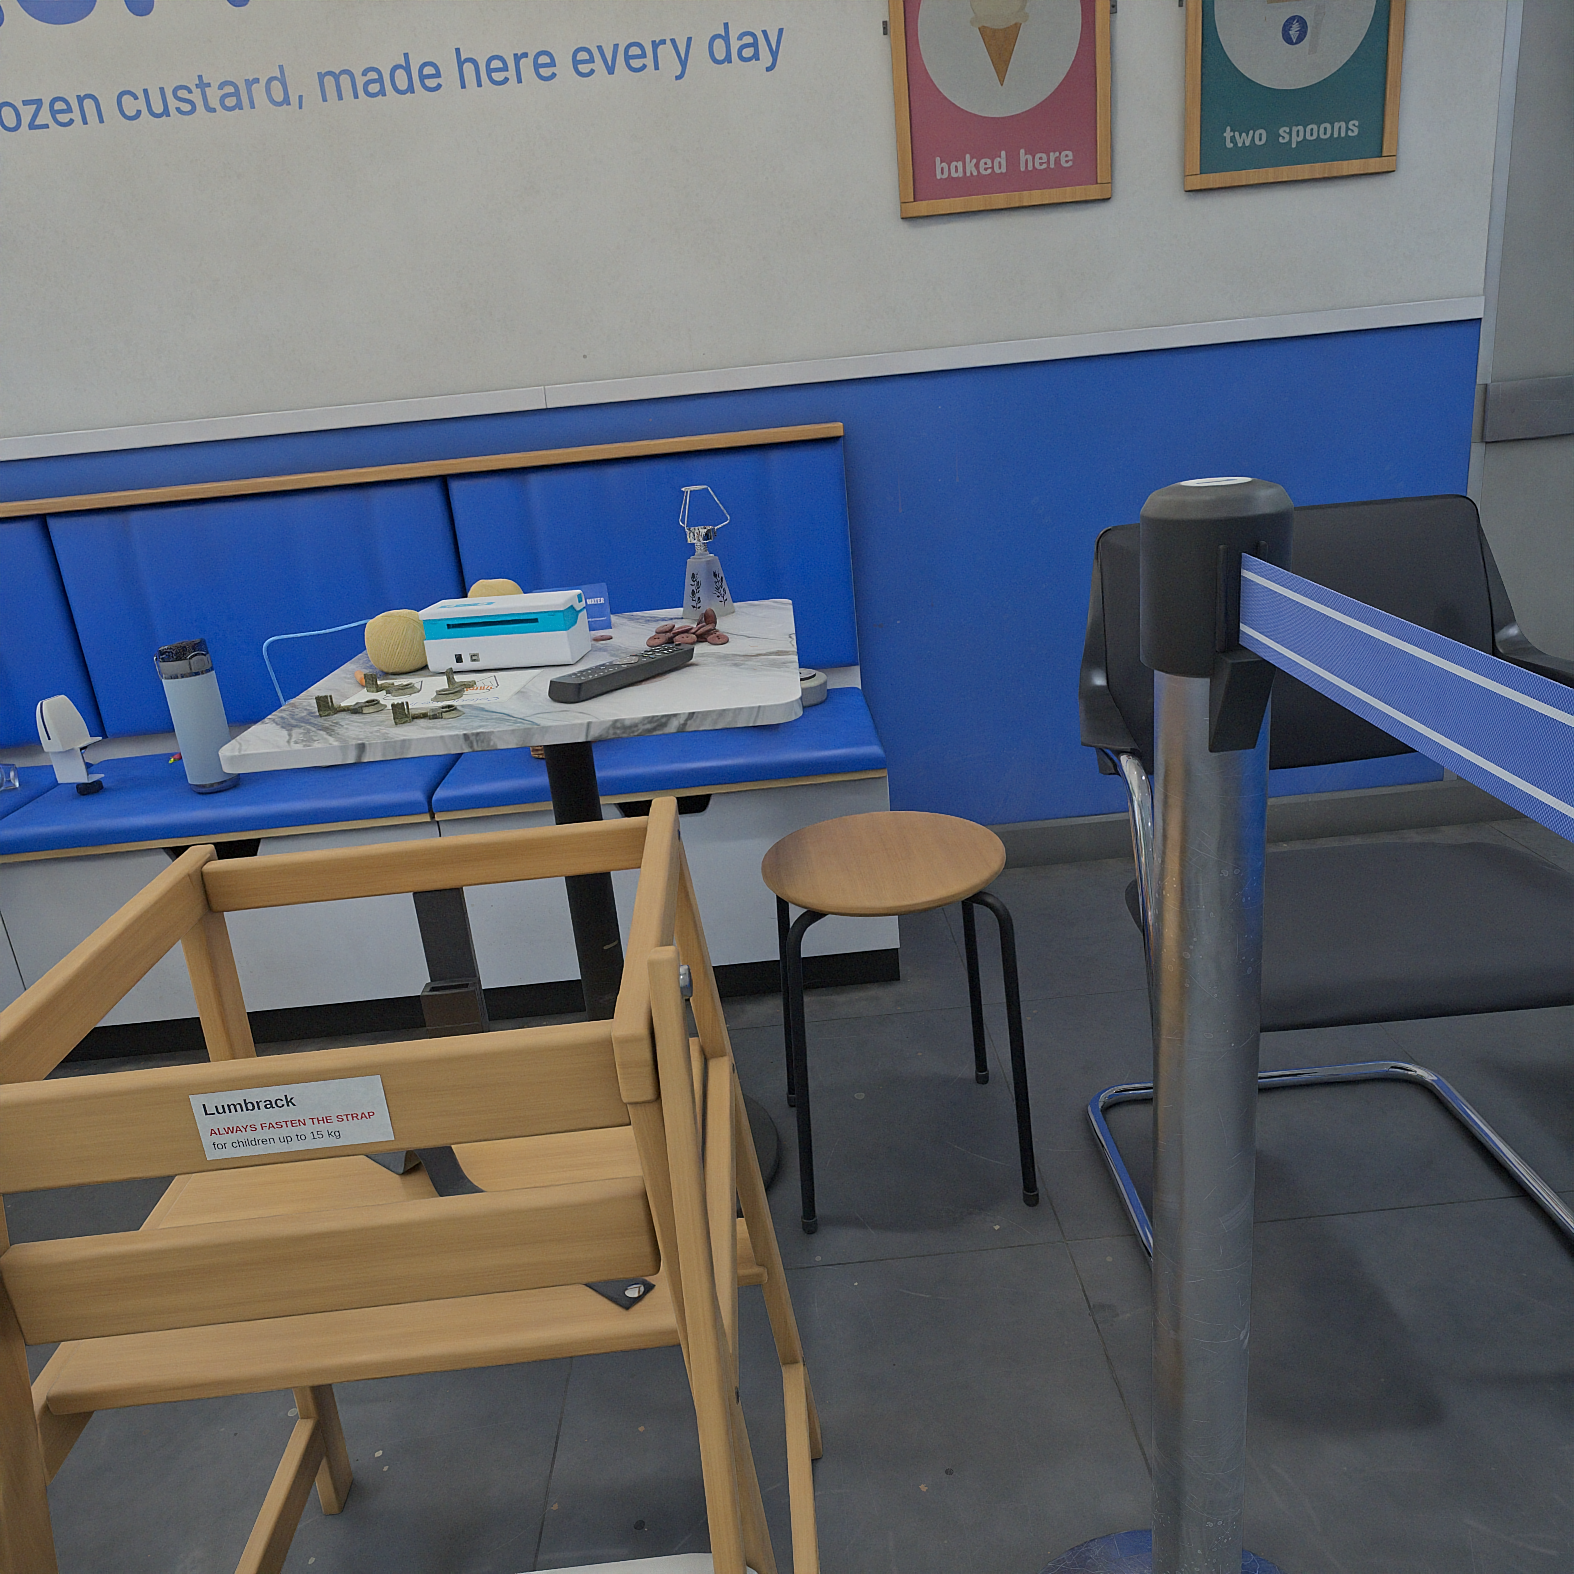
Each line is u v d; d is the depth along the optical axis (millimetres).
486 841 945
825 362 2284
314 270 2213
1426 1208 1508
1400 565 1458
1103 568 1471
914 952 2289
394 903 2055
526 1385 1370
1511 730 415
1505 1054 1803
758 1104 1822
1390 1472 1168
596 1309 739
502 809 1986
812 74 2143
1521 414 2357
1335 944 1196
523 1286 687
